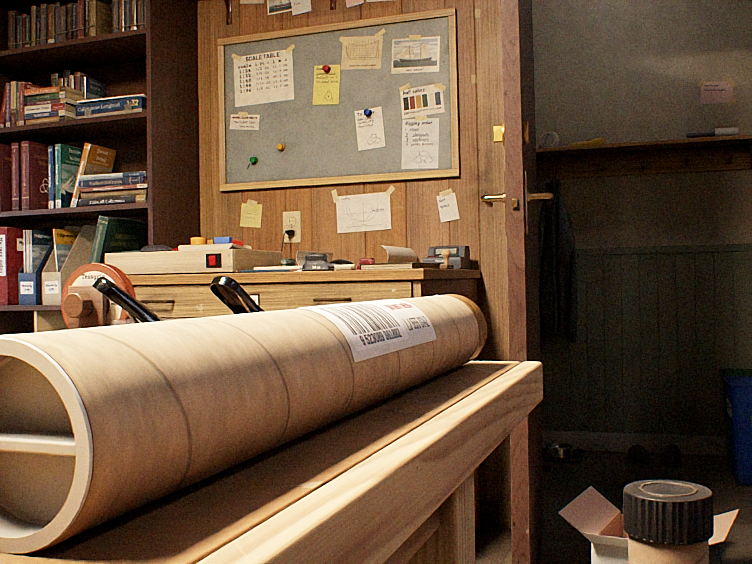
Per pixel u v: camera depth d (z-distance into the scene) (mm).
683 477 3332
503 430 532
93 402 216
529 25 2440
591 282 3906
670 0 3784
